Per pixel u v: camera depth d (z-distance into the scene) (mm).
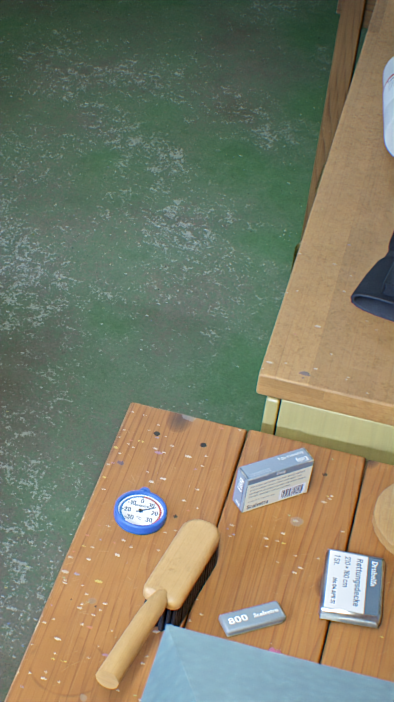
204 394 3168
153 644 1569
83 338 3289
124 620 1592
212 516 1715
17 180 3751
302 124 4034
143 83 4157
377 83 2427
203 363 3245
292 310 1949
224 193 3753
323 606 1595
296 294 1976
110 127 3967
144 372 3213
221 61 4280
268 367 1859
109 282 3448
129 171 3808
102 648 1562
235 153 3901
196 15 4496
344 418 1854
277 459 1711
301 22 4503
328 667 568
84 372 3203
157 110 4048
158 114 4032
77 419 3090
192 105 4078
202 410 3129
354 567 1640
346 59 3145
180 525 1702
